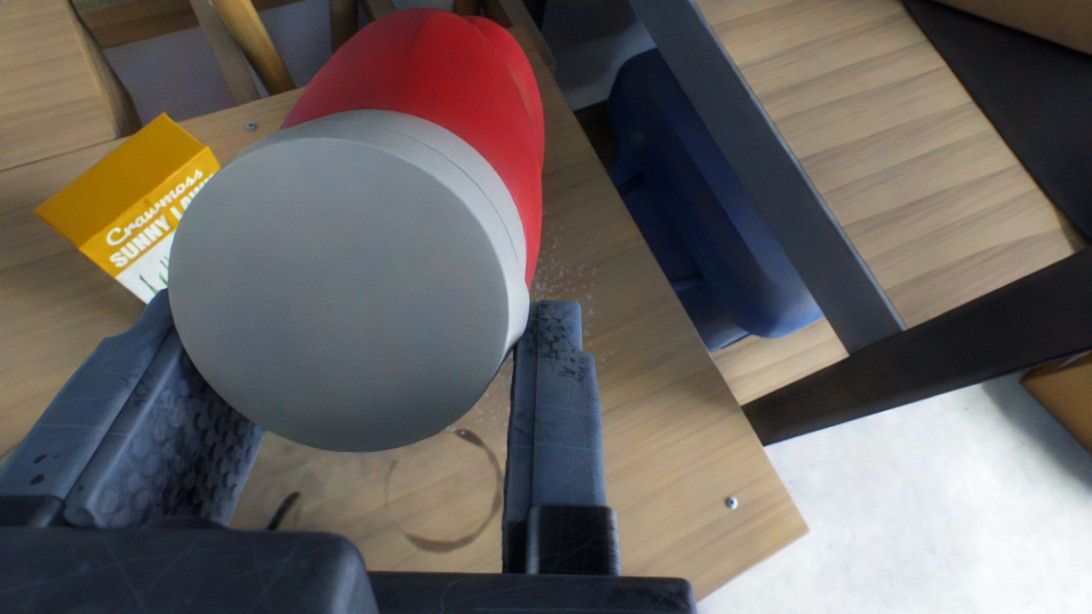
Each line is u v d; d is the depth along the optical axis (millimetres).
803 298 583
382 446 110
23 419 385
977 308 319
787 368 837
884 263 384
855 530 1327
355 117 105
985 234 403
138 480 94
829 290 412
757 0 437
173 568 50
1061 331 287
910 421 1426
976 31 458
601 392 445
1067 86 454
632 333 463
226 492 123
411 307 102
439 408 108
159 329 107
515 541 90
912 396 380
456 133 121
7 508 82
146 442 96
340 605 50
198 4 520
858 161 406
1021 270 398
